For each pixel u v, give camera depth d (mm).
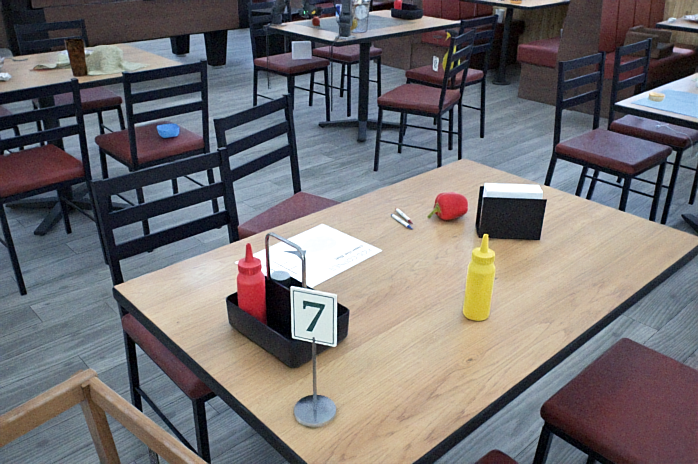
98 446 1207
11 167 2707
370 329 1227
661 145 3064
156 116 2826
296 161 2471
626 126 3347
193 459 947
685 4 5444
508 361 1145
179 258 2981
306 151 4300
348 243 1536
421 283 1379
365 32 4120
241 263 1156
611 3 4907
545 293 1349
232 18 6065
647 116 2592
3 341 2402
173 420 2045
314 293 918
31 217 3349
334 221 1645
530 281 1392
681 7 5470
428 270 1429
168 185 3752
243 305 1178
